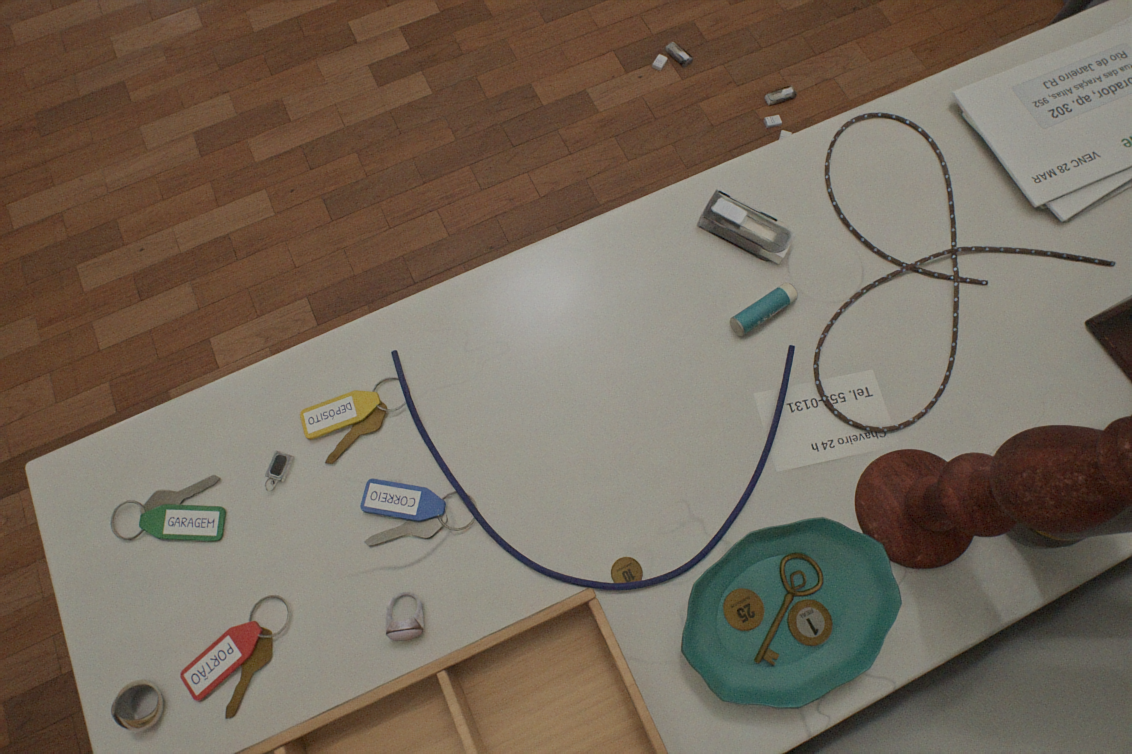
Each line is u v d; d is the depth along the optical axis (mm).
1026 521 296
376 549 416
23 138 1455
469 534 418
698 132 1451
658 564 413
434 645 399
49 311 1331
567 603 376
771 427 434
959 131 506
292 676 394
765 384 447
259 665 392
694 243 478
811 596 402
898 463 419
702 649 386
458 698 365
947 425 438
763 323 460
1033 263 473
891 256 471
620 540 417
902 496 406
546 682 388
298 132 1455
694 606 386
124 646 399
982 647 452
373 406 437
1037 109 498
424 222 1387
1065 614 437
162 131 1458
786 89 1463
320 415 437
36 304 1336
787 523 420
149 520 415
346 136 1451
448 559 414
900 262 469
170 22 1549
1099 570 411
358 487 427
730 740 383
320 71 1506
